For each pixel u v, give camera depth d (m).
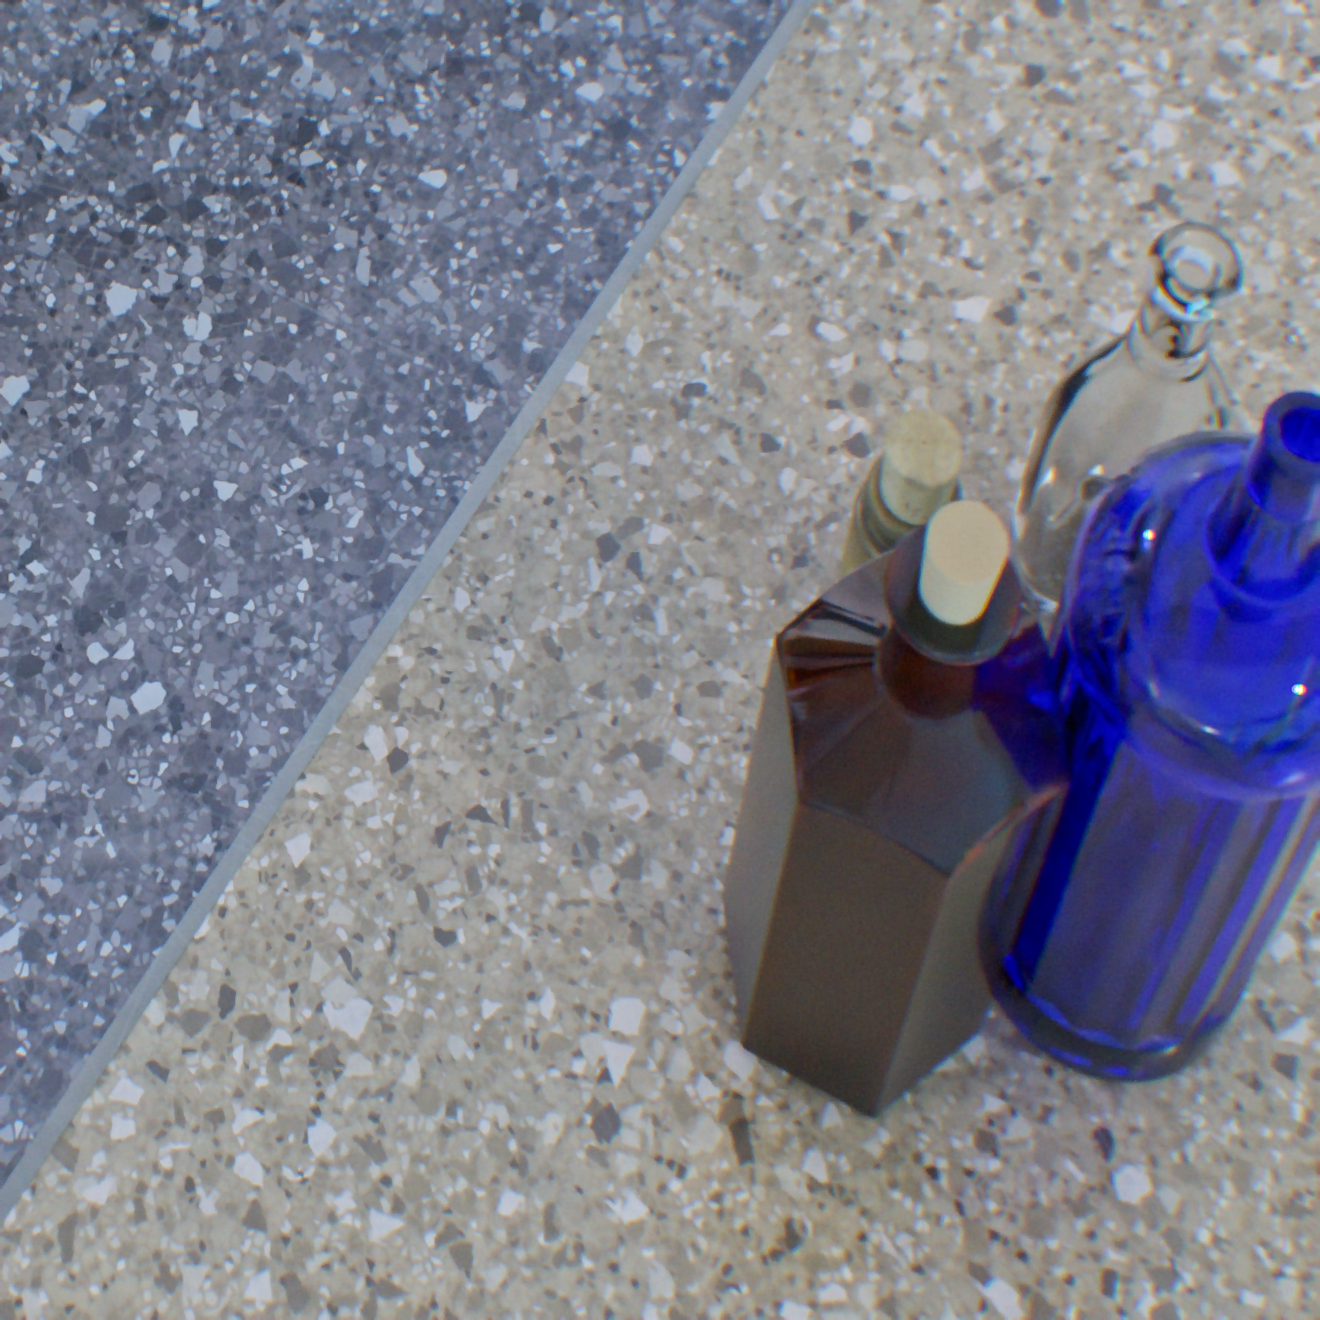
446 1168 0.880
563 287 1.025
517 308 1.022
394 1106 0.890
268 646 0.965
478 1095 0.890
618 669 0.954
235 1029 0.904
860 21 1.072
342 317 1.024
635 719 0.946
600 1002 0.902
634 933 0.912
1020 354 1.002
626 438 0.995
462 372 1.011
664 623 0.961
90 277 1.038
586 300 1.022
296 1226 0.874
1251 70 1.053
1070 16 1.068
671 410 0.999
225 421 1.007
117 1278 0.869
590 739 0.943
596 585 0.969
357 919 0.919
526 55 1.073
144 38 1.087
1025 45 1.063
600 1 1.083
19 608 0.977
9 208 1.054
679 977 0.904
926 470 0.896
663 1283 0.860
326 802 0.938
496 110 1.062
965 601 0.739
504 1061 0.894
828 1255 0.861
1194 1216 0.861
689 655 0.955
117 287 1.035
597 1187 0.875
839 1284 0.857
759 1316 0.854
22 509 0.995
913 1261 0.859
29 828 0.939
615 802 0.933
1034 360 1.001
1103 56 1.059
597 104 1.061
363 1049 0.899
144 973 0.914
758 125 1.053
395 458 0.996
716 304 1.018
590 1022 0.899
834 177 1.041
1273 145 1.037
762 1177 0.873
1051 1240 0.860
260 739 0.950
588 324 1.017
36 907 0.926
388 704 0.953
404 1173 0.880
